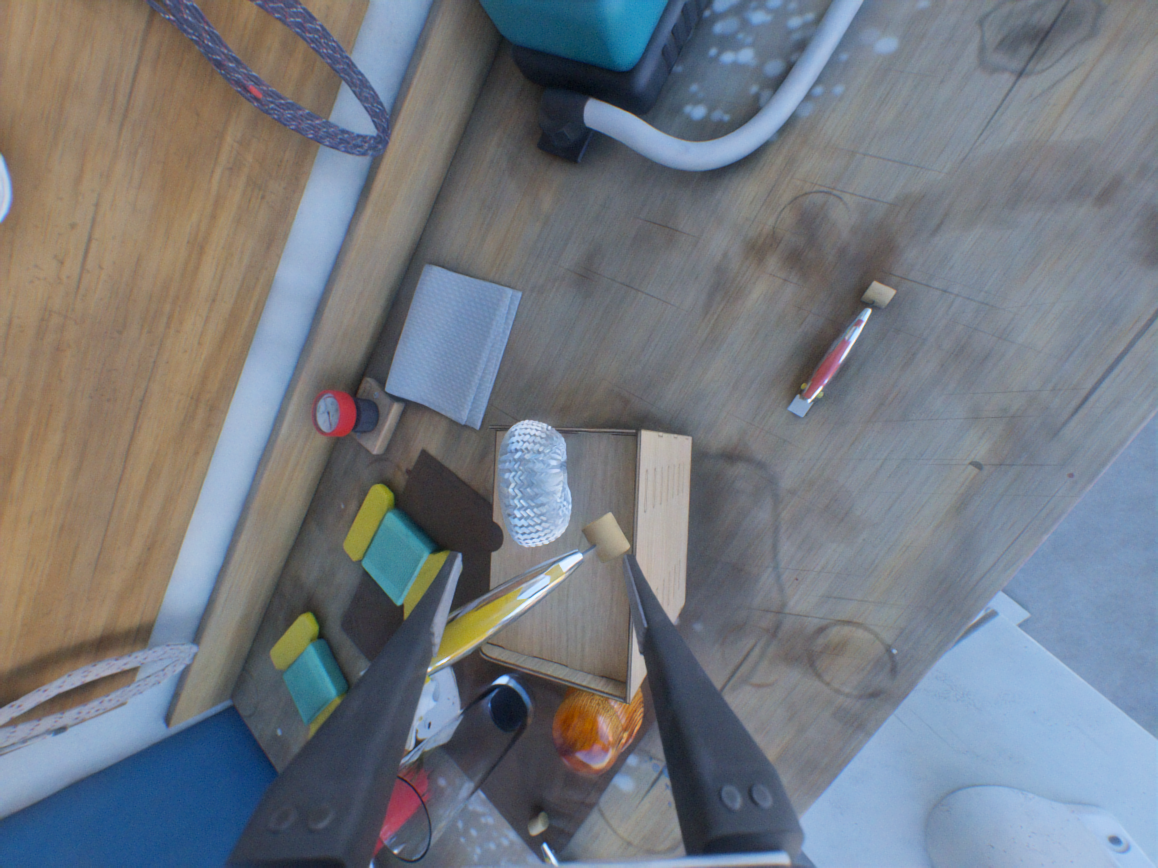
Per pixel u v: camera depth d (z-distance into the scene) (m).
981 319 0.311
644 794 0.413
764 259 0.372
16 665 0.430
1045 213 0.297
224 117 0.342
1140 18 0.279
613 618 0.260
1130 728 0.369
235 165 0.362
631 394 0.421
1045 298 0.297
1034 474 0.299
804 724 0.357
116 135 0.304
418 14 0.425
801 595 0.358
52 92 0.274
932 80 0.324
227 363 0.438
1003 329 0.306
